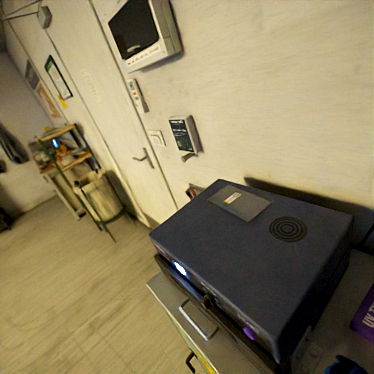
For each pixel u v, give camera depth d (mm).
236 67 545
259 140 617
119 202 2337
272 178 658
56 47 1516
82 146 2916
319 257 370
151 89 894
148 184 1628
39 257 2605
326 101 434
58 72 1764
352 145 441
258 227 472
